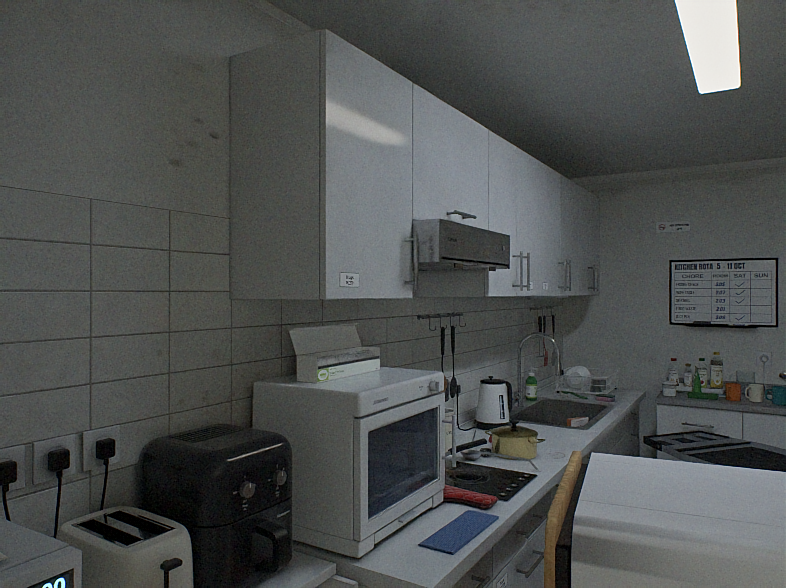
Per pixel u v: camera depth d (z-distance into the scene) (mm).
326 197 1417
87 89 1253
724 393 3696
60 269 1201
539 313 3907
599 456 1393
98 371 1270
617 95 2524
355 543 1382
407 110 1750
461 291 2348
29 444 1150
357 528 1382
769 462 2654
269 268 1509
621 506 1067
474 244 1949
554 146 3405
